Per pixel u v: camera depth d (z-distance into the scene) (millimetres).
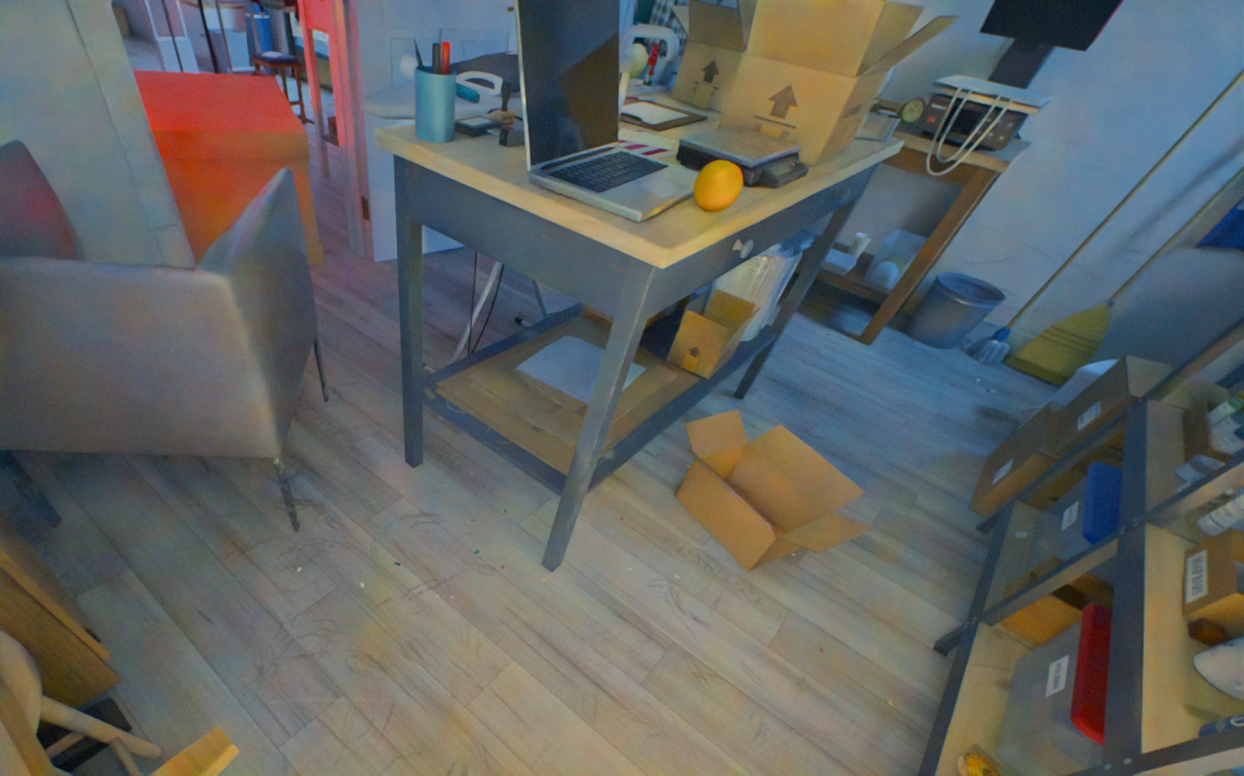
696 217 887
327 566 1437
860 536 1734
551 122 895
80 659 1061
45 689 1040
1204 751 636
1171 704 769
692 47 1465
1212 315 2254
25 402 1089
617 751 1191
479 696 1242
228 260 988
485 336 2317
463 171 949
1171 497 1016
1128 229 2282
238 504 1547
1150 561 969
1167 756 671
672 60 1690
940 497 1912
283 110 2386
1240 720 698
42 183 1277
